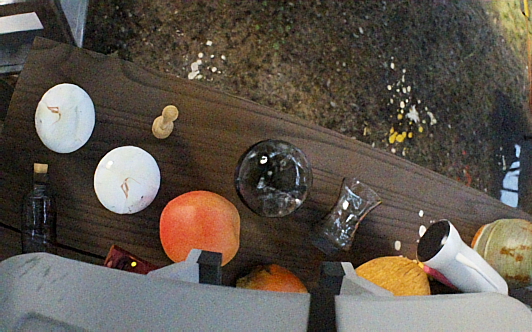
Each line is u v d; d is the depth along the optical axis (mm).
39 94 306
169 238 296
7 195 291
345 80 1288
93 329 78
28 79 300
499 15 1768
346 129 1285
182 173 365
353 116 1297
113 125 338
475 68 1610
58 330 76
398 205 471
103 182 294
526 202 1806
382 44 1363
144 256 348
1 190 288
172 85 362
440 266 375
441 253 361
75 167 322
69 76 319
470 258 391
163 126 315
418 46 1445
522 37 1880
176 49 1059
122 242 340
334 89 1269
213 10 1104
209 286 113
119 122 341
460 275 391
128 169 300
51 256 111
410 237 480
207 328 89
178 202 308
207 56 1097
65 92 280
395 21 1398
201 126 374
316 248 423
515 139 1753
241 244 388
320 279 163
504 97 1718
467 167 1551
